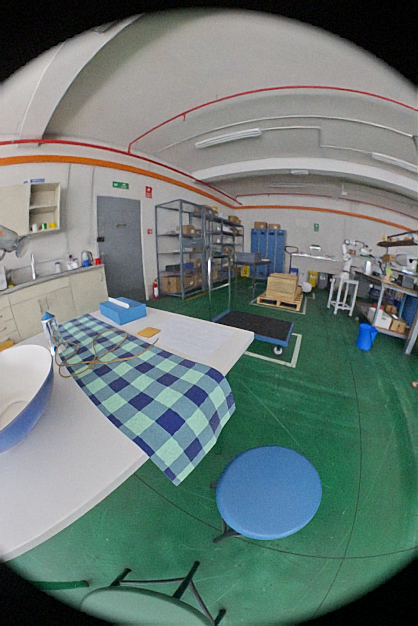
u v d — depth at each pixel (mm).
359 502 344
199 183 3895
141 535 350
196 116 1419
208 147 2382
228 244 5686
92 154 1617
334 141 1379
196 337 518
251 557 260
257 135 1840
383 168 1365
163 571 190
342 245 2396
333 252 4703
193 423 266
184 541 351
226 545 332
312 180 3220
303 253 5143
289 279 2933
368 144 1013
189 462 241
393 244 1794
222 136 1945
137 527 385
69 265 1857
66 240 1892
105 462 170
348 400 1035
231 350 452
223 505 288
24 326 1304
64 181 1495
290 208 4874
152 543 321
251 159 2780
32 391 233
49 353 247
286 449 430
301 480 321
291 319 2584
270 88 658
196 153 2621
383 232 3397
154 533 372
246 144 2188
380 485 364
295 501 266
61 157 1211
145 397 293
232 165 3078
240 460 415
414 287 1581
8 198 798
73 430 205
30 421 134
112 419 239
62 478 124
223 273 5388
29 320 1353
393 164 1068
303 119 1138
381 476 410
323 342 1898
